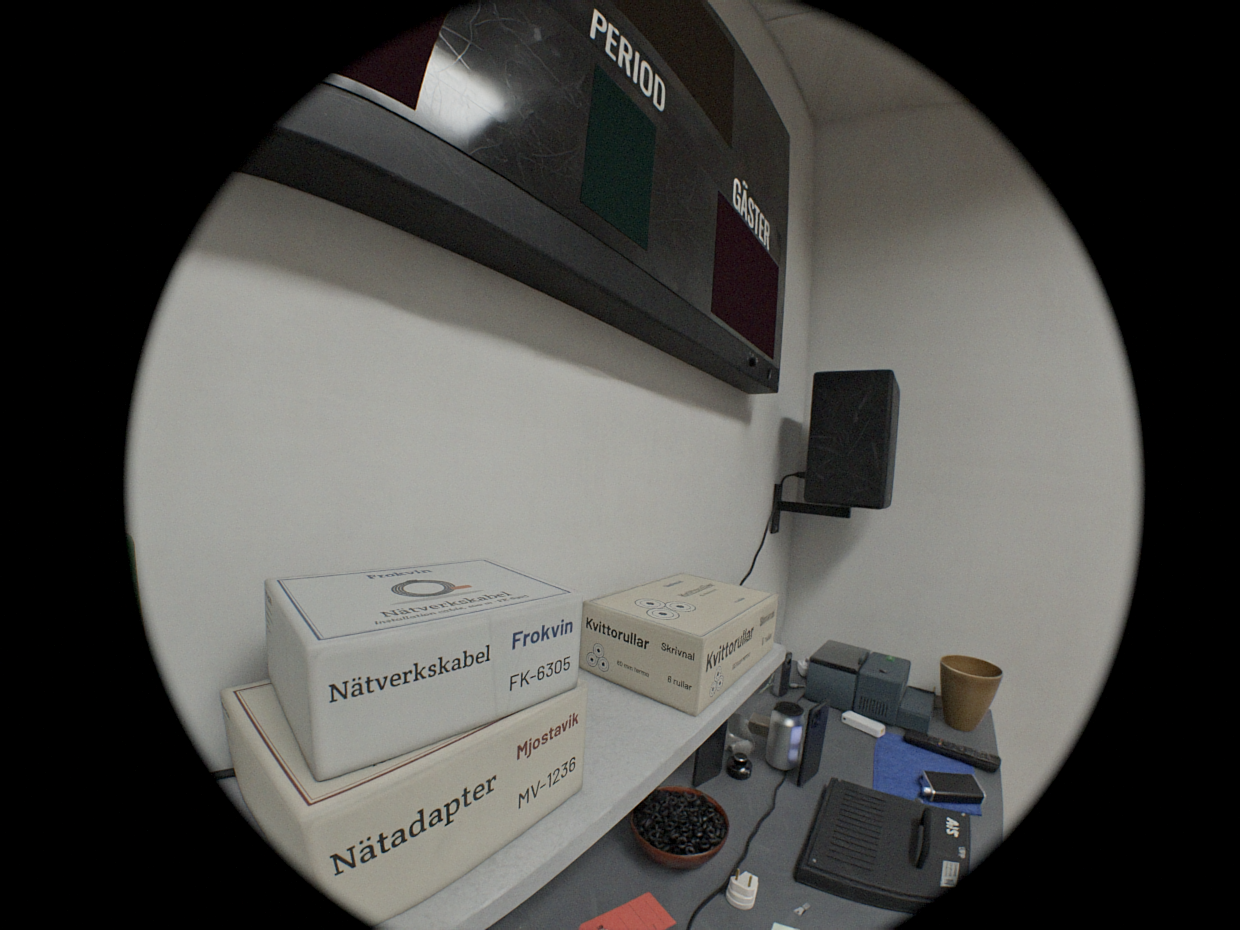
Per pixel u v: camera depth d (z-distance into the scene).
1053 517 1.014
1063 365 0.995
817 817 0.697
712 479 0.901
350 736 0.195
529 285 0.470
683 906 0.519
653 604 0.544
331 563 0.341
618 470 0.642
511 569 0.357
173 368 0.240
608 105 0.443
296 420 0.311
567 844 0.270
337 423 0.336
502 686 0.262
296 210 0.289
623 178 0.476
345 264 0.326
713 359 0.723
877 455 1.000
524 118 0.359
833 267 1.350
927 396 1.200
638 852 0.612
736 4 0.854
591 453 0.590
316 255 0.307
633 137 0.483
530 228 0.383
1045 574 1.021
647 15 0.479
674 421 0.759
